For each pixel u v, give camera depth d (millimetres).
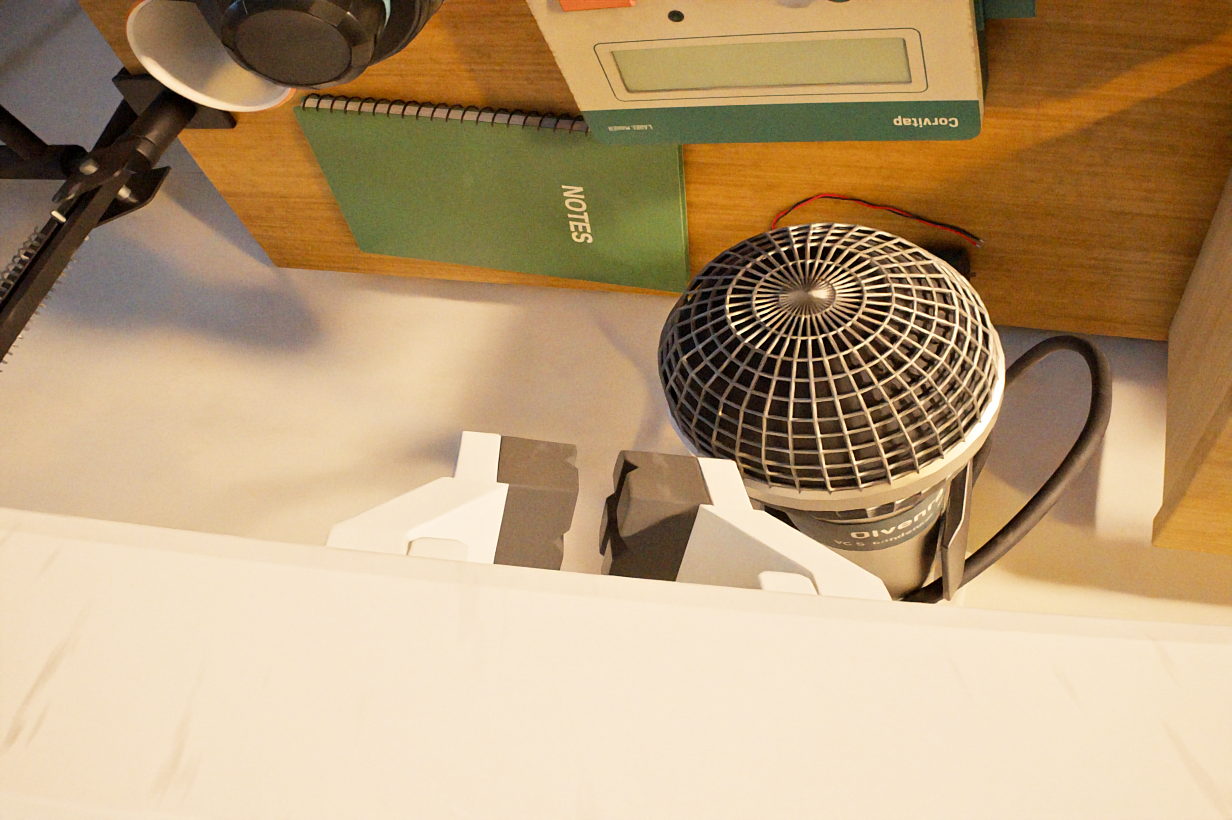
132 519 701
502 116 574
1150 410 621
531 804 69
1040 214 549
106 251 880
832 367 147
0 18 1212
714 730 79
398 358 747
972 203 555
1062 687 91
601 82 477
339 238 732
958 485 228
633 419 682
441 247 693
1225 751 84
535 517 132
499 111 577
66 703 70
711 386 155
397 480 684
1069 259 575
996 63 466
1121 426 618
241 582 87
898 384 147
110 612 80
